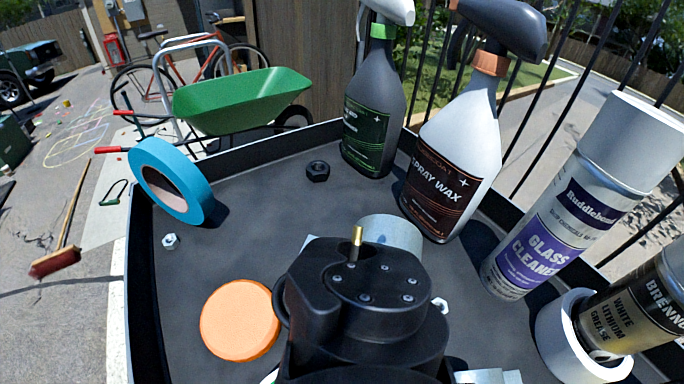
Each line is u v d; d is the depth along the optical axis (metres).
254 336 0.175
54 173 1.449
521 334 0.195
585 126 2.914
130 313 0.156
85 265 0.921
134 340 0.142
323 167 0.378
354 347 0.063
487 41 0.164
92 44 4.995
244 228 0.292
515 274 0.198
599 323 0.134
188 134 1.957
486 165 0.199
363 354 0.060
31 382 0.464
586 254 1.132
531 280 0.187
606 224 0.123
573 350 0.142
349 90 0.327
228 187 0.347
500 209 0.300
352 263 0.104
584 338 0.144
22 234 0.962
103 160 1.623
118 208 1.243
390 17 0.237
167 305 0.204
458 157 0.212
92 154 1.685
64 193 1.289
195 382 0.155
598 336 0.132
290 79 1.569
